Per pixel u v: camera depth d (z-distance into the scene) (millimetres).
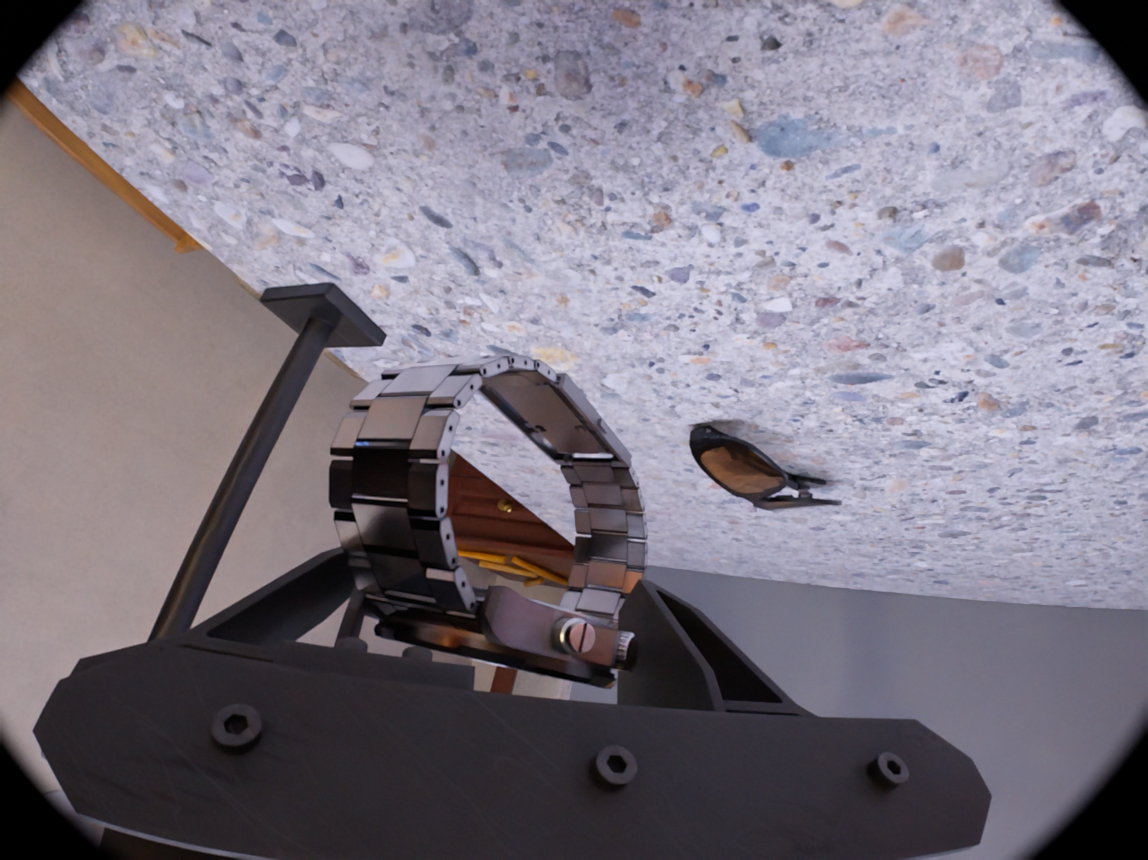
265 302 359
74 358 674
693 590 906
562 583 1459
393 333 388
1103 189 179
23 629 611
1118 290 219
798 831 58
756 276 267
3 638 585
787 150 201
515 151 227
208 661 56
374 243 300
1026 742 655
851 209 219
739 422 408
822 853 56
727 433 429
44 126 549
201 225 312
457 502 1363
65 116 241
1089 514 432
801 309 282
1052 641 706
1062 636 704
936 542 567
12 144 563
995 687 703
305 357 353
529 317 337
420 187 256
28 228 604
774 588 869
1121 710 625
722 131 200
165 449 801
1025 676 697
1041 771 629
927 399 331
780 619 843
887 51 159
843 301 270
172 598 280
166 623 274
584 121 208
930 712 716
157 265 771
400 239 293
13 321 601
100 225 689
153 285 768
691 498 587
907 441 384
